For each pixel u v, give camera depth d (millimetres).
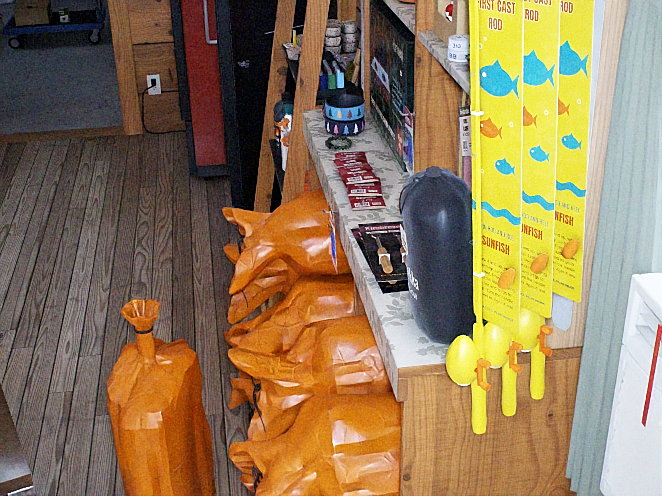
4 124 5502
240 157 4001
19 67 6577
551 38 1257
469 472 1769
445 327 1651
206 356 3276
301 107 2870
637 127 1334
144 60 5121
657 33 1253
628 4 1386
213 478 2667
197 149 4571
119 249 4023
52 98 5921
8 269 3881
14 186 4665
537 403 1716
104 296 3665
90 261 3929
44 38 7288
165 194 4533
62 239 4121
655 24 1268
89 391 3103
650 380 1286
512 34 1212
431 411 1686
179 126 5326
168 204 4428
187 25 4286
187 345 2496
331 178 2377
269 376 2234
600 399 1579
